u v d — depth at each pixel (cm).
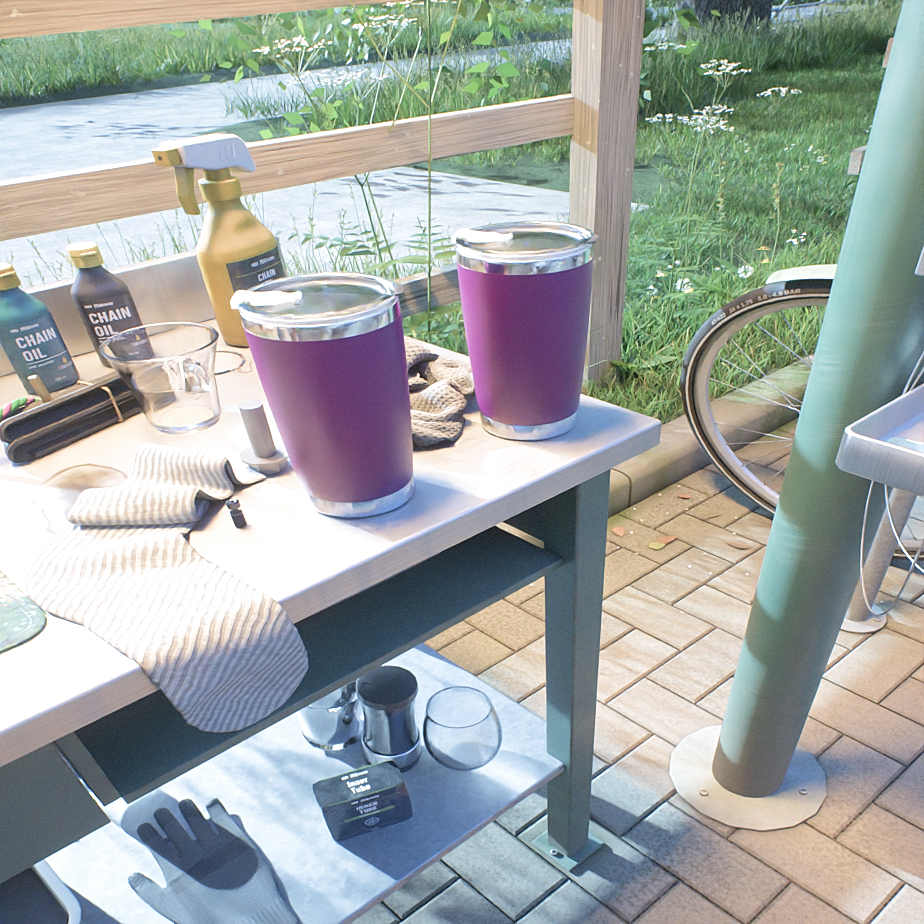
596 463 65.0
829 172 426.4
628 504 197.3
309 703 65.3
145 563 53.6
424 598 74.2
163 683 47.4
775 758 119.1
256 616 49.6
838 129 509.0
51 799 51.3
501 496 59.6
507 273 55.4
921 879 115.4
